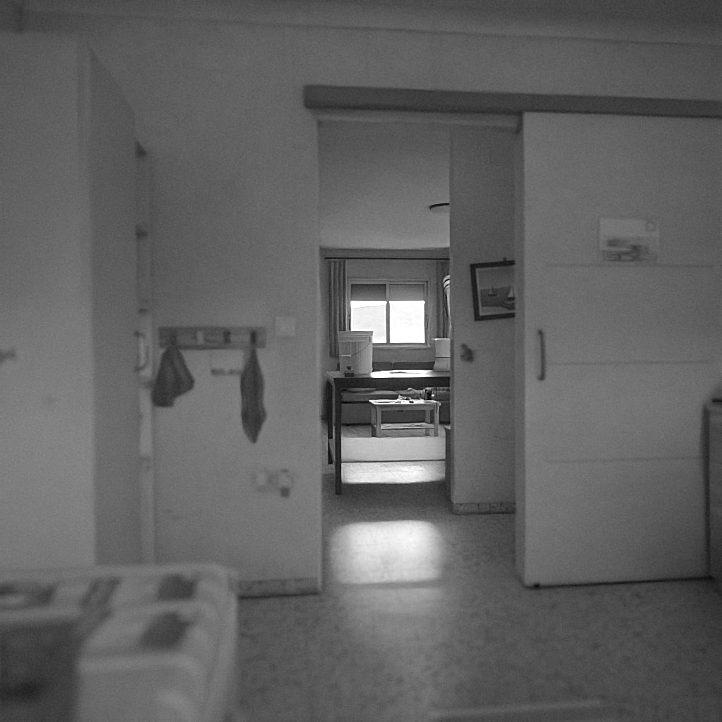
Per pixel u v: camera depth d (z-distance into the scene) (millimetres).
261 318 2739
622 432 2866
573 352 2834
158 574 1583
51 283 1737
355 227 7735
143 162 2646
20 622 1305
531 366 2814
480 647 2275
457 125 2840
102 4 2625
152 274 2686
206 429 2721
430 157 4905
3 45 1713
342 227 7730
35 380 1736
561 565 2844
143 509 2668
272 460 2754
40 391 1738
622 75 2902
